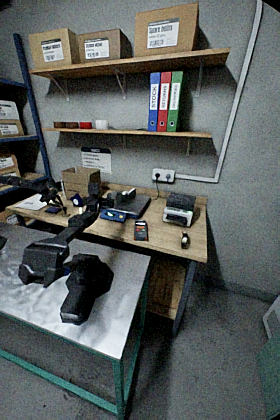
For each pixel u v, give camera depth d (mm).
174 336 1236
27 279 382
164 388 1012
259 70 882
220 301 1513
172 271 1527
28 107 1487
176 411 932
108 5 980
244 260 1411
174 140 1187
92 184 691
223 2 817
